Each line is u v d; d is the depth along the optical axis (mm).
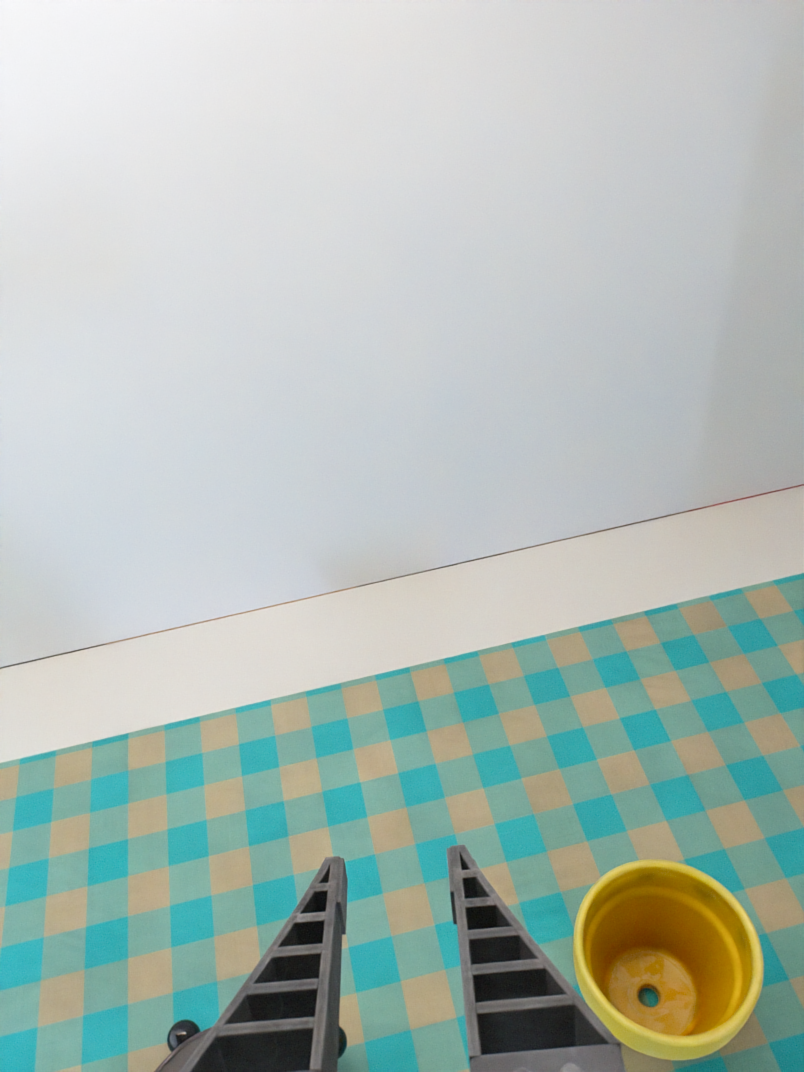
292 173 561
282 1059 193
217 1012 589
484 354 689
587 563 834
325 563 811
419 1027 571
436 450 746
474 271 637
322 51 516
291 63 517
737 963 514
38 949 630
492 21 524
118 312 601
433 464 756
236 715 752
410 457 745
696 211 641
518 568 838
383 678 764
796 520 846
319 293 623
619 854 637
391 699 748
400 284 632
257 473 722
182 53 501
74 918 643
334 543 796
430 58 531
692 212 641
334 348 656
